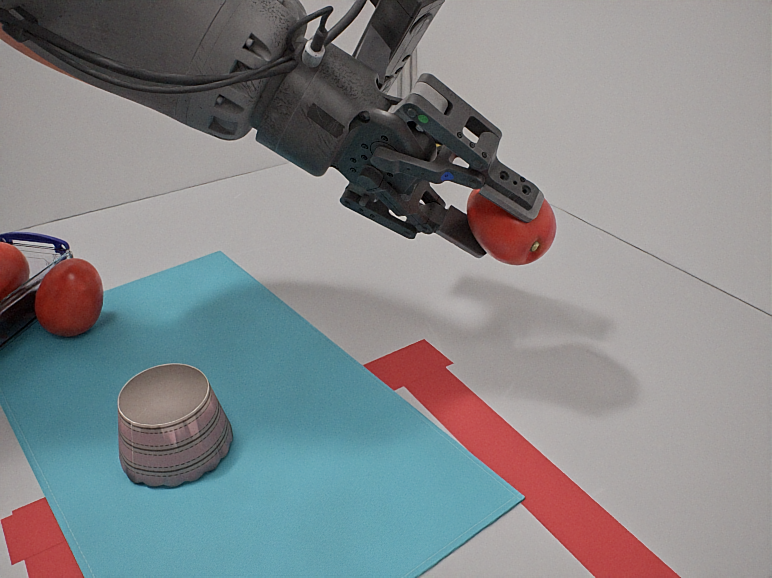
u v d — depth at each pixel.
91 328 0.601
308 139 0.412
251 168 0.883
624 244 0.707
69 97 0.734
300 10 0.412
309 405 0.512
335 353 0.564
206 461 0.453
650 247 0.686
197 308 0.623
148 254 0.713
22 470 0.469
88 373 0.550
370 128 0.417
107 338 0.588
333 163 0.467
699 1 0.566
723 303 0.615
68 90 0.731
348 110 0.406
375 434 0.486
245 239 0.735
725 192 0.598
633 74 0.641
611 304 0.618
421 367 0.550
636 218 0.689
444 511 0.429
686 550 0.405
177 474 0.445
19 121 0.719
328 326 0.600
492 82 0.808
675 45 0.596
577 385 0.528
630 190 0.685
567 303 0.621
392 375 0.542
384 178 0.455
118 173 0.797
